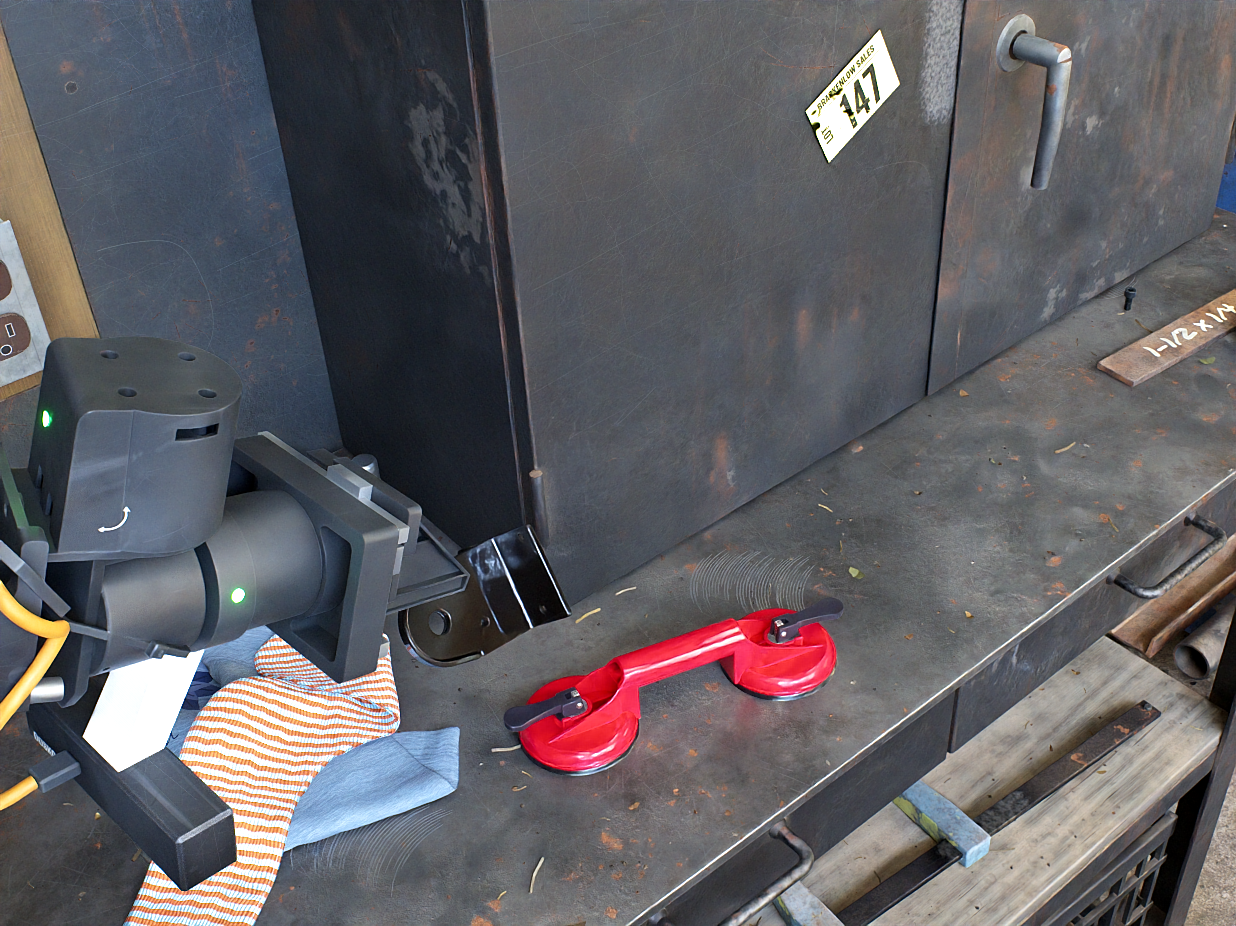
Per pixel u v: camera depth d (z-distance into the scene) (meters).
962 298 1.145
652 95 0.837
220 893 0.831
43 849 0.868
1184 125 1.258
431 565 0.684
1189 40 1.198
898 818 1.532
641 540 1.024
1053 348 1.242
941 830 1.485
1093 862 1.506
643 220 0.879
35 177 0.916
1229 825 1.984
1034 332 1.263
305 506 0.603
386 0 0.809
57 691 0.528
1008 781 1.564
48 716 0.610
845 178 0.987
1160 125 1.231
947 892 1.457
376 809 0.867
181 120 0.959
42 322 0.910
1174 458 1.115
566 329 0.879
